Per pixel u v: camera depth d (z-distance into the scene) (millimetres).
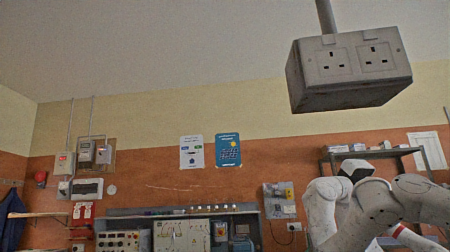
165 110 3191
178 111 3160
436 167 2547
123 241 2396
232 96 3113
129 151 3097
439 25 2311
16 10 1948
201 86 3217
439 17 2210
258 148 2875
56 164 3096
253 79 3140
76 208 2933
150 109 3226
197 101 3162
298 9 2062
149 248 2607
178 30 2243
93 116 3321
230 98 3109
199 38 2359
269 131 2915
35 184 3151
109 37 2291
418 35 2441
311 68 370
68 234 2901
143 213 2825
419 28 2343
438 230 2386
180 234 2554
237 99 3091
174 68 2829
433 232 2387
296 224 2572
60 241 2890
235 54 2624
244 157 2868
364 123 2783
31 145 3329
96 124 3278
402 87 365
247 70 2934
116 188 2979
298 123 2892
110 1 1906
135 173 3001
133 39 2332
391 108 2788
